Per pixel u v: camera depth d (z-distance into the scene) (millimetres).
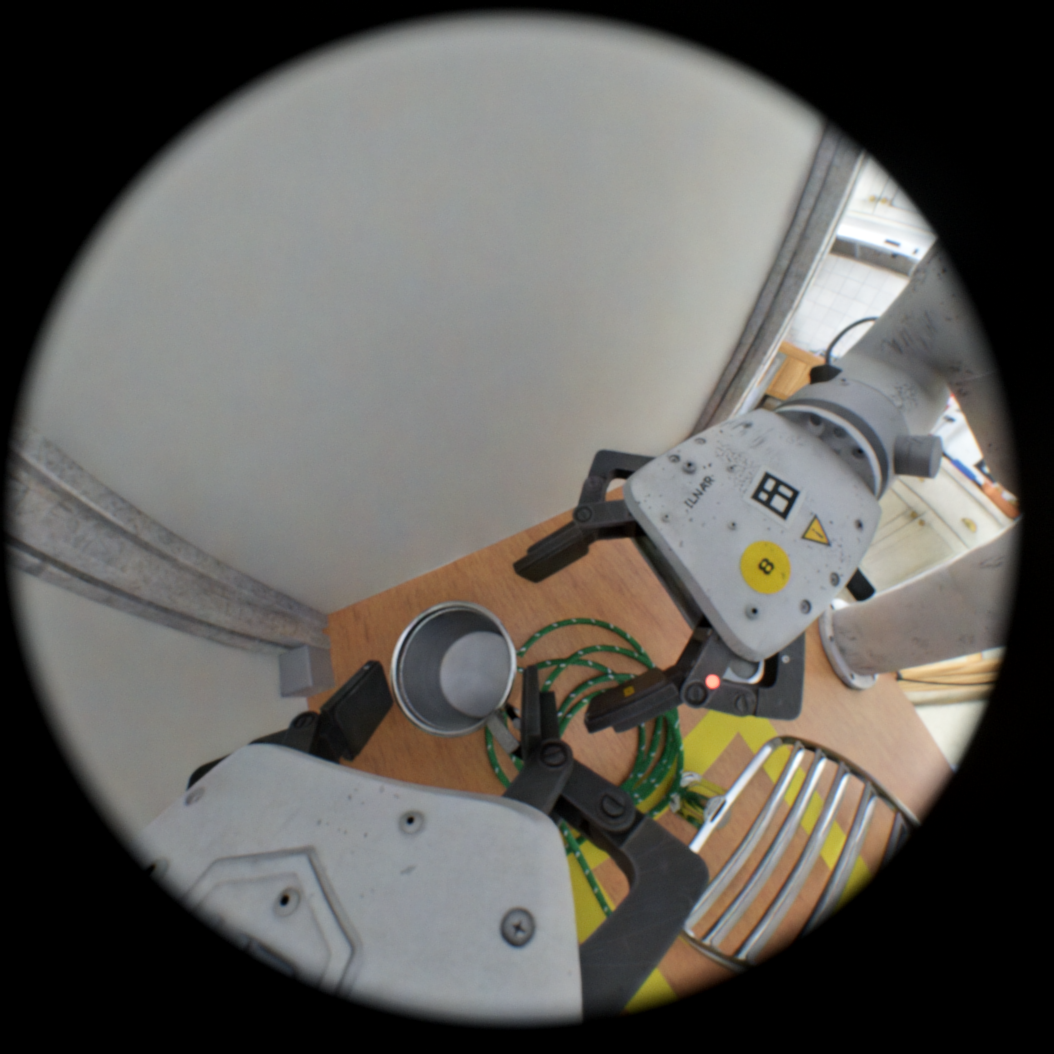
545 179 57
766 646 57
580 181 60
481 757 147
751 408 651
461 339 103
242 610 112
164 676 60
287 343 66
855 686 126
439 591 237
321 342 74
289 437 93
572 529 113
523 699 79
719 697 65
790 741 85
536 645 205
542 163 51
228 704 90
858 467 53
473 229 66
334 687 171
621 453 129
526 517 265
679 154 51
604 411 194
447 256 72
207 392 58
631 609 223
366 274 64
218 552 104
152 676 54
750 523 72
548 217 71
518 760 142
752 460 79
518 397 146
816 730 118
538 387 147
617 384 176
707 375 226
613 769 137
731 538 74
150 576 58
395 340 89
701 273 117
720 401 262
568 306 111
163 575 66
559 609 226
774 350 183
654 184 64
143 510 61
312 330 68
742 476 79
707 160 53
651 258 100
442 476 165
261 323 56
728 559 73
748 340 192
